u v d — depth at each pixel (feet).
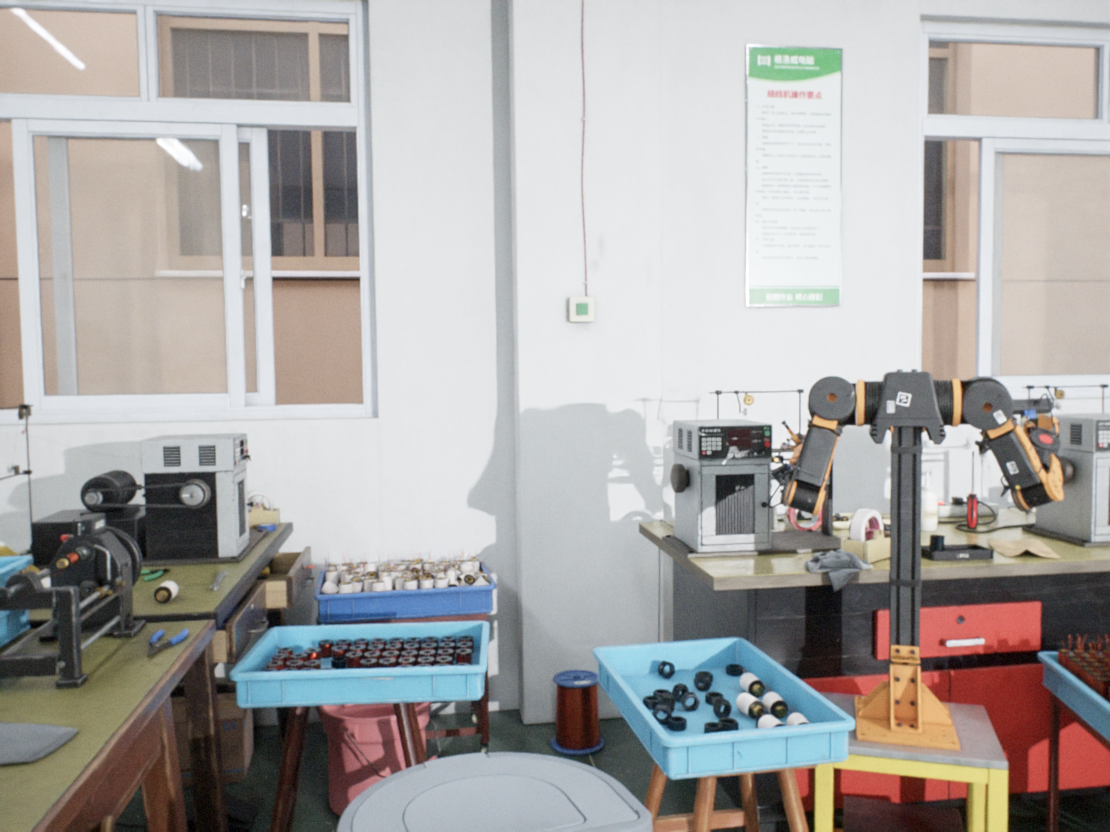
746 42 11.184
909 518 6.521
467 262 10.849
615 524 10.753
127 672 5.385
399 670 6.688
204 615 6.572
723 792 8.997
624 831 4.356
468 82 10.731
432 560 10.549
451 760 5.145
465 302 10.872
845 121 11.424
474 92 10.748
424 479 10.922
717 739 5.432
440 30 10.651
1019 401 7.055
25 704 4.888
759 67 11.202
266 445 10.635
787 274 11.405
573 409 10.602
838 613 7.386
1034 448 6.610
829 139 11.383
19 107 10.223
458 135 10.749
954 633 7.480
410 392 10.839
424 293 10.797
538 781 4.874
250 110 10.579
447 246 10.804
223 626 7.370
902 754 6.178
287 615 10.781
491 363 10.958
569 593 10.720
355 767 8.450
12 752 4.203
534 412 10.538
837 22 11.336
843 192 11.473
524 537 10.605
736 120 11.222
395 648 7.529
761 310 11.406
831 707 5.861
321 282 15.981
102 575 6.051
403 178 10.686
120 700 4.930
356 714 9.235
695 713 6.382
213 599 6.932
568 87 10.382
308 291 15.958
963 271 17.887
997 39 11.876
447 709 11.121
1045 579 7.637
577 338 10.561
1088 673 6.647
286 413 10.838
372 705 9.327
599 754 9.907
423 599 9.516
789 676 6.447
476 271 10.870
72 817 3.856
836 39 11.346
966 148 17.705
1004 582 7.584
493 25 10.735
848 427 11.662
